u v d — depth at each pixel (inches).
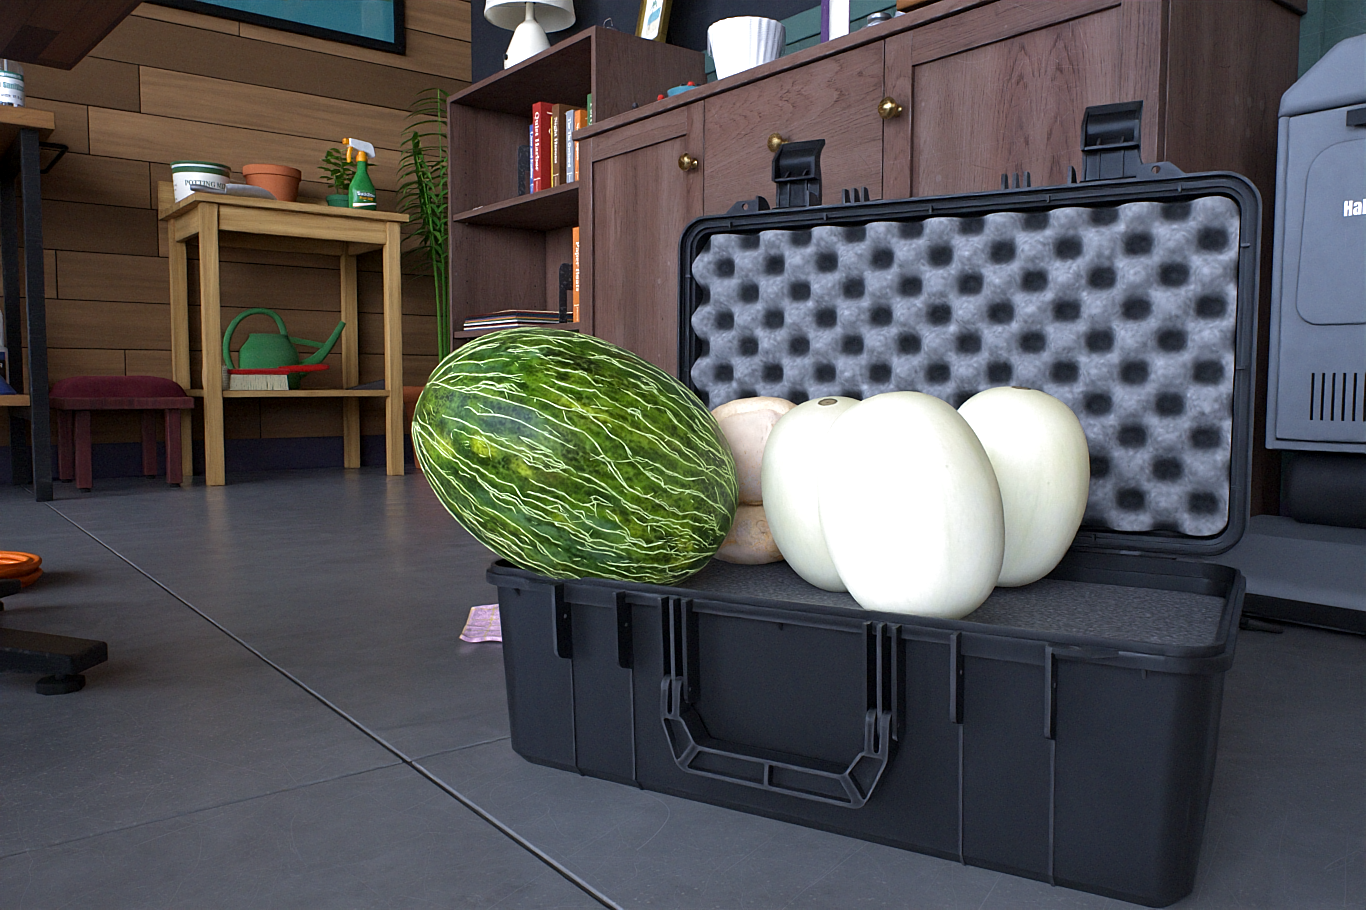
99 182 116.52
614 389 27.46
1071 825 22.56
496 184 123.84
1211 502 31.82
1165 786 21.53
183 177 115.44
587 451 26.65
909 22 63.13
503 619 30.10
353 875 23.62
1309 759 31.10
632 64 98.25
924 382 35.77
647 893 22.83
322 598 53.59
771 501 29.65
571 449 26.58
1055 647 21.66
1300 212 51.92
